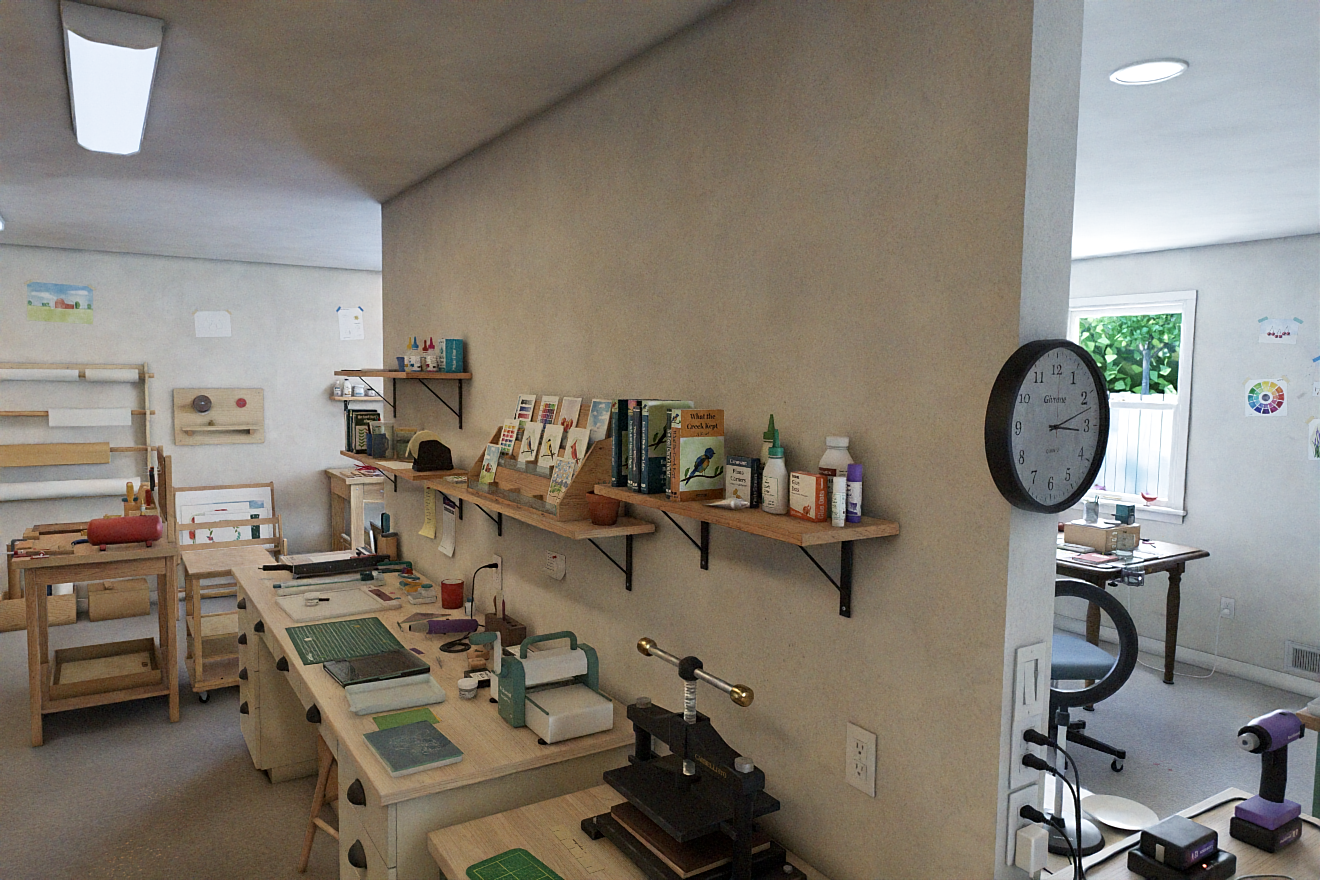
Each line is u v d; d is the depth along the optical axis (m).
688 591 2.030
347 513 6.853
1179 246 5.063
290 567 3.580
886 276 1.492
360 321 6.798
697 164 1.947
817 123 1.622
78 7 1.868
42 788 3.461
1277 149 2.923
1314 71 2.186
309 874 2.896
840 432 1.597
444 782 1.866
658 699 2.156
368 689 2.363
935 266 1.405
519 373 2.807
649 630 2.182
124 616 5.827
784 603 1.744
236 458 6.401
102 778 3.552
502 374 2.925
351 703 2.235
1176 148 2.927
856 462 1.565
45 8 1.901
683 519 2.038
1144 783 3.627
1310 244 4.593
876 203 1.506
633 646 2.251
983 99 1.320
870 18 1.505
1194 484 5.118
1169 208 3.949
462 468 3.278
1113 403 5.545
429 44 2.082
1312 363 4.602
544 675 2.160
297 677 2.656
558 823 1.842
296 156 3.194
